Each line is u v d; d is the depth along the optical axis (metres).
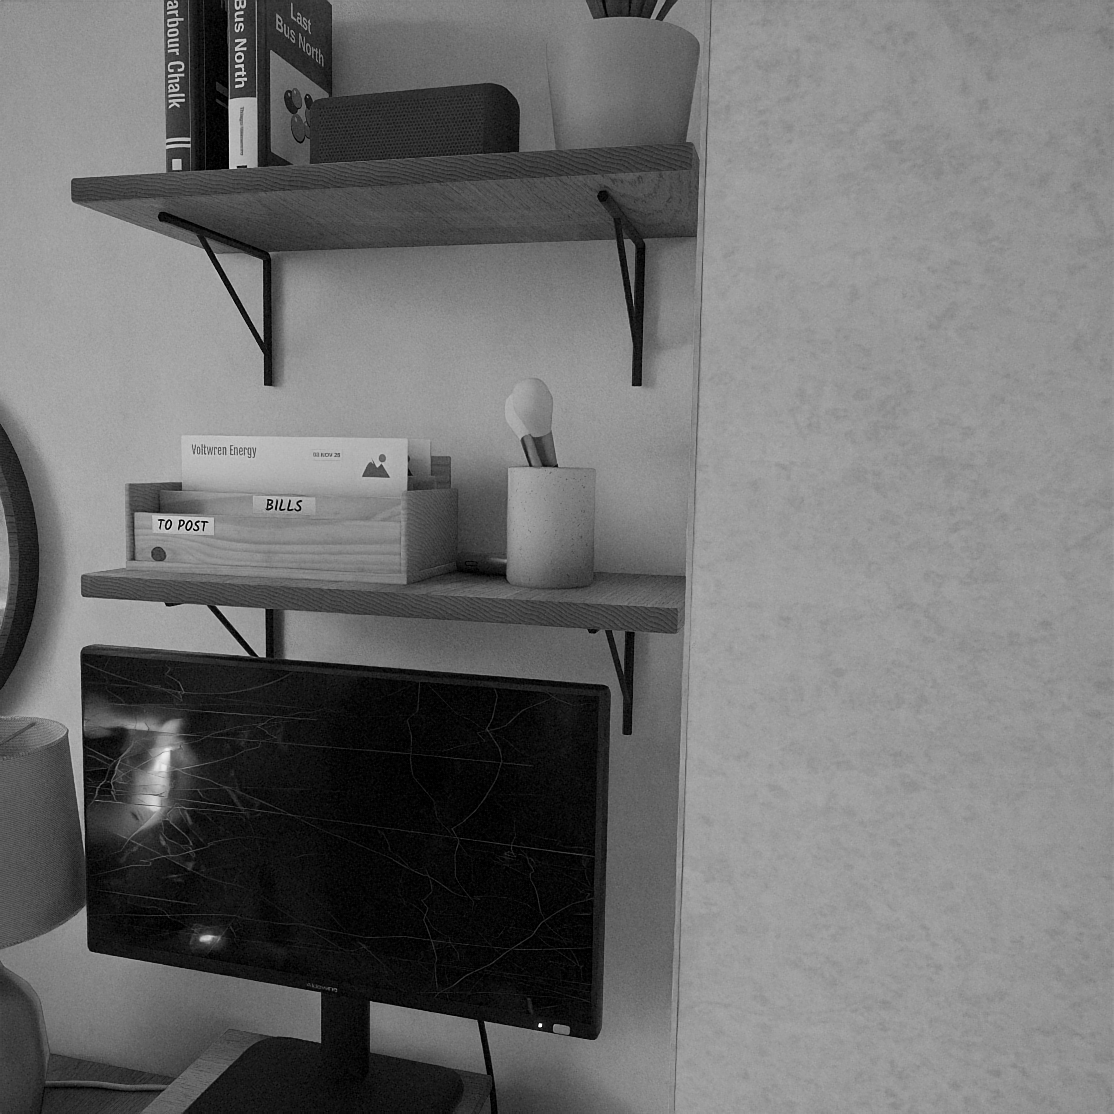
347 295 0.975
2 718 1.026
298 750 0.857
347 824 0.851
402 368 0.967
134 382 1.042
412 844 0.836
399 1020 1.029
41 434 1.076
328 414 0.991
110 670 0.902
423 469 0.895
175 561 0.863
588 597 0.755
